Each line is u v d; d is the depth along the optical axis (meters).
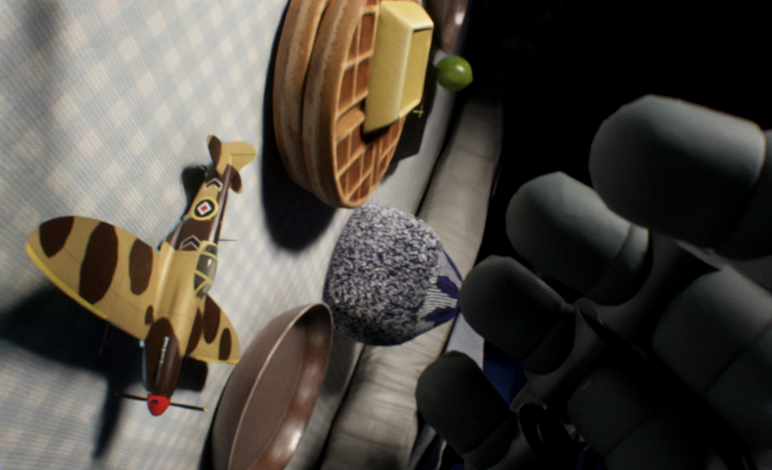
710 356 0.050
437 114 0.825
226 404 0.267
